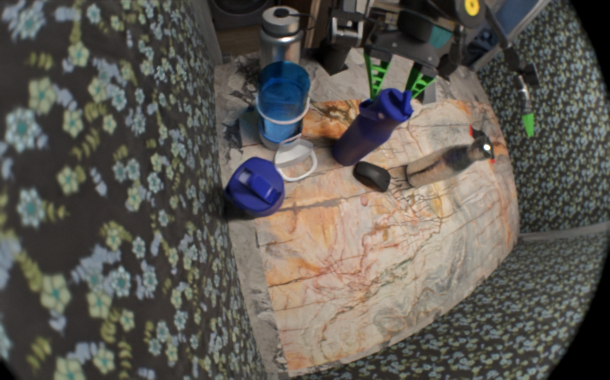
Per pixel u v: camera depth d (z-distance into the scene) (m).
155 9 0.152
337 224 0.442
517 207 0.470
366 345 0.368
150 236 0.136
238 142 0.477
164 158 0.189
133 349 0.065
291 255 0.423
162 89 0.193
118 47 0.102
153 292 0.115
